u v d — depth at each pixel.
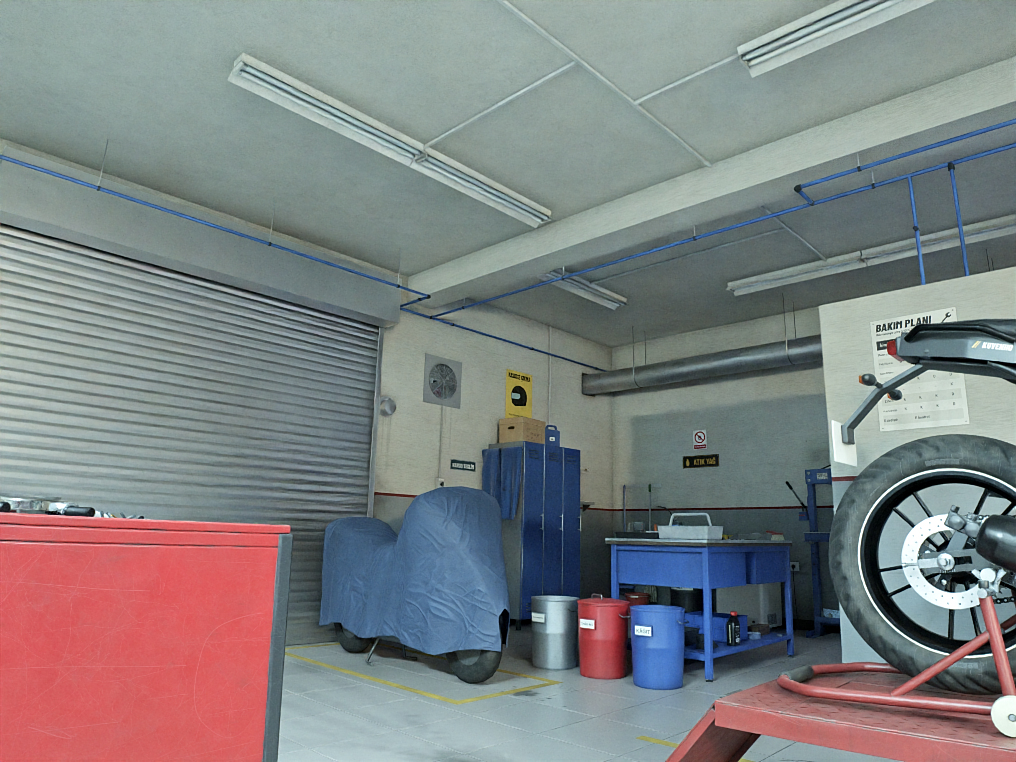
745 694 1.723
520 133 4.243
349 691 3.801
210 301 5.218
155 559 0.827
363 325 6.223
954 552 1.549
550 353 8.054
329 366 5.899
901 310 3.594
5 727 0.690
